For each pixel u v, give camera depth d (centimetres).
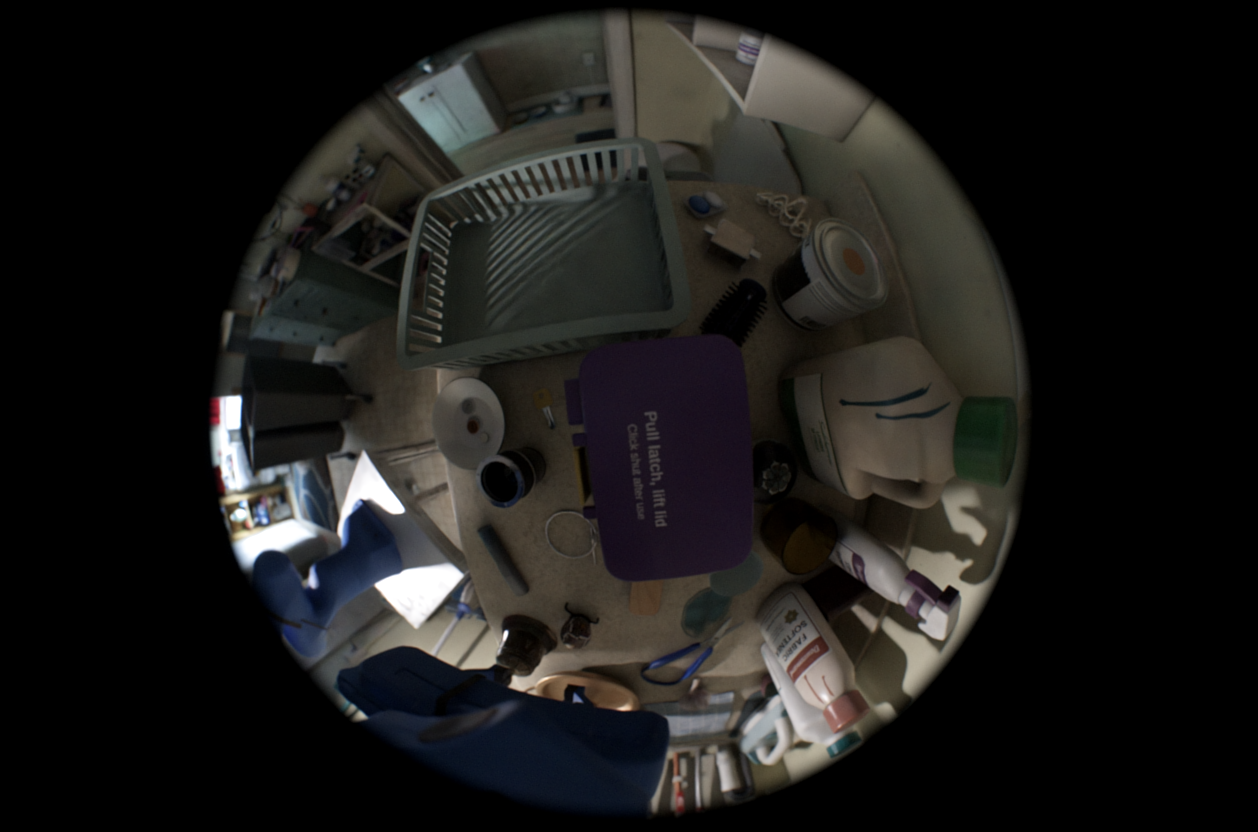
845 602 23.4
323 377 104.1
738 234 28.0
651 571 20.3
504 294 32.7
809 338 30.7
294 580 17.9
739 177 50.7
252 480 101.8
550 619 34.4
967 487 13.1
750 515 19.6
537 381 33.1
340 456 123.4
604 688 32.7
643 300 31.7
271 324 63.2
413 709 5.6
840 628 29.6
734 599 32.5
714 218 30.9
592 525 32.7
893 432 13.5
